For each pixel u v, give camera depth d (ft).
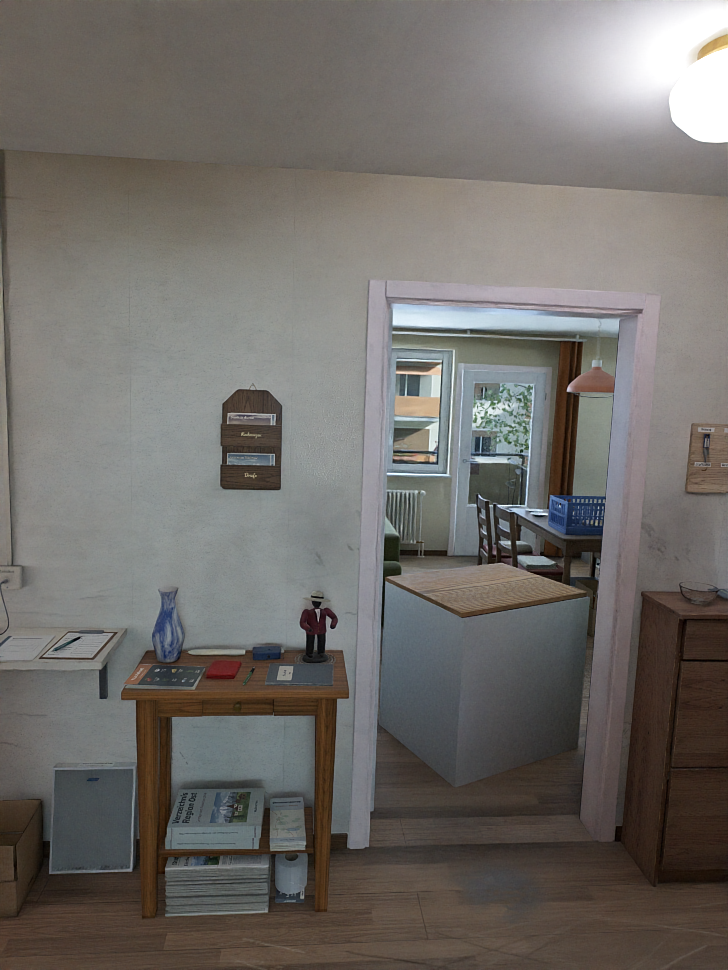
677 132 5.855
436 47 4.583
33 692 7.596
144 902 6.952
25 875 7.152
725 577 8.169
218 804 7.345
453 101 5.399
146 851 6.871
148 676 6.758
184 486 7.447
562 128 5.853
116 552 7.475
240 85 5.247
